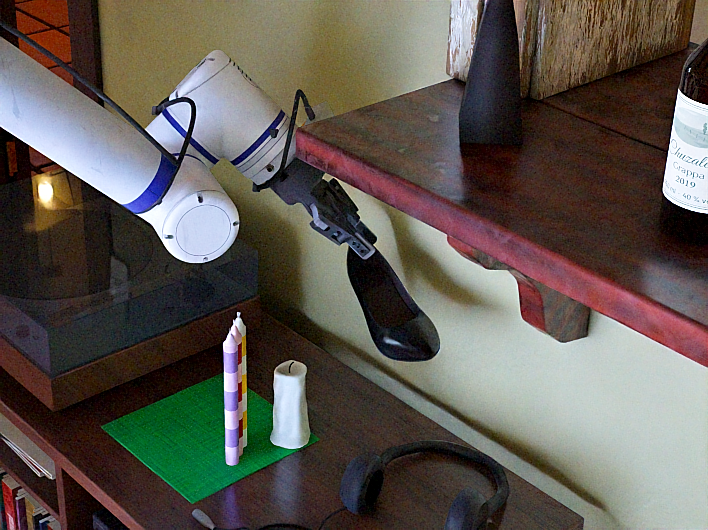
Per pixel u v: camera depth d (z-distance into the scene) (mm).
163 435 1851
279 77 2015
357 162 1470
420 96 1632
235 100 1752
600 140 1531
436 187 1409
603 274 1255
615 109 1615
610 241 1314
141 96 2331
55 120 1533
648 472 1689
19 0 5481
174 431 1860
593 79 1693
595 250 1296
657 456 1669
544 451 1825
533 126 1561
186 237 1642
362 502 1684
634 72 1728
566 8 1598
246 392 1795
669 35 1772
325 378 1990
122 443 1832
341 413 1913
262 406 1919
